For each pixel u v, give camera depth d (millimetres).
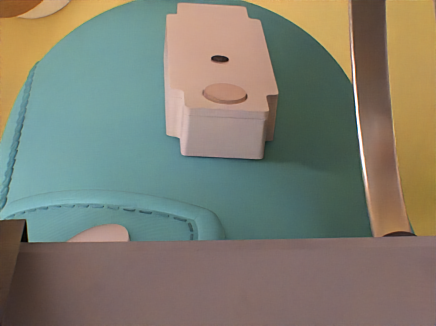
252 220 148
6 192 184
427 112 304
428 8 308
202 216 142
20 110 214
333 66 224
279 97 188
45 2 365
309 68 209
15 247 68
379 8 148
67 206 152
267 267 76
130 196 148
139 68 194
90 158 170
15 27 388
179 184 156
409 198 303
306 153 172
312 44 225
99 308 70
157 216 144
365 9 148
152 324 67
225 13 195
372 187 147
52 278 74
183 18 191
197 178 158
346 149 184
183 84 166
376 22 149
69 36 226
